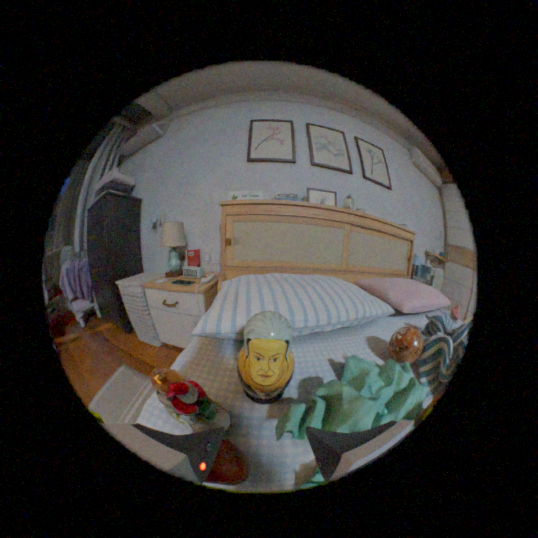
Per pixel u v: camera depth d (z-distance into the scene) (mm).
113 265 692
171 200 882
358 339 298
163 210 906
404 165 571
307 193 756
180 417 88
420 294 328
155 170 798
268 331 133
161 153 745
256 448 81
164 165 787
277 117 631
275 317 148
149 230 956
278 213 695
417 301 311
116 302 721
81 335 458
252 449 79
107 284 665
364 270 759
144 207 899
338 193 800
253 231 737
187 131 682
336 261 747
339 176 759
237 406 152
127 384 380
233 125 676
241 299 334
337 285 400
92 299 750
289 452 71
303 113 588
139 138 526
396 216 774
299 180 802
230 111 615
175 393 78
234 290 388
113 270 694
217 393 171
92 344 478
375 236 696
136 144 590
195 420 83
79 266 553
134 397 328
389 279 549
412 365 143
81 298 563
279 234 732
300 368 234
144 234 968
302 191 824
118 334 759
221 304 333
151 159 758
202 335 255
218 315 292
